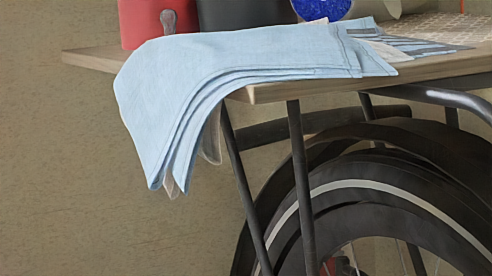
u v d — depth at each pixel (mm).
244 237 1149
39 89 1335
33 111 1336
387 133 861
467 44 830
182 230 1444
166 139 739
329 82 705
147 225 1421
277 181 1085
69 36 1342
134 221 1413
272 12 943
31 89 1331
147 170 757
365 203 929
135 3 976
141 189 1411
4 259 1345
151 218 1422
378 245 1569
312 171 1005
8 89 1319
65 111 1353
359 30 879
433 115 1403
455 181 810
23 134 1334
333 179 950
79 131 1364
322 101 1508
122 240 1409
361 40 818
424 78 736
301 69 710
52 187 1359
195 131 704
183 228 1444
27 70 1326
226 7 940
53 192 1361
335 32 826
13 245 1348
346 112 1380
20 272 1356
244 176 994
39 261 1365
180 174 722
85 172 1375
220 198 1461
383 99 1505
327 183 960
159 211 1426
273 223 1071
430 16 1062
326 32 824
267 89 687
